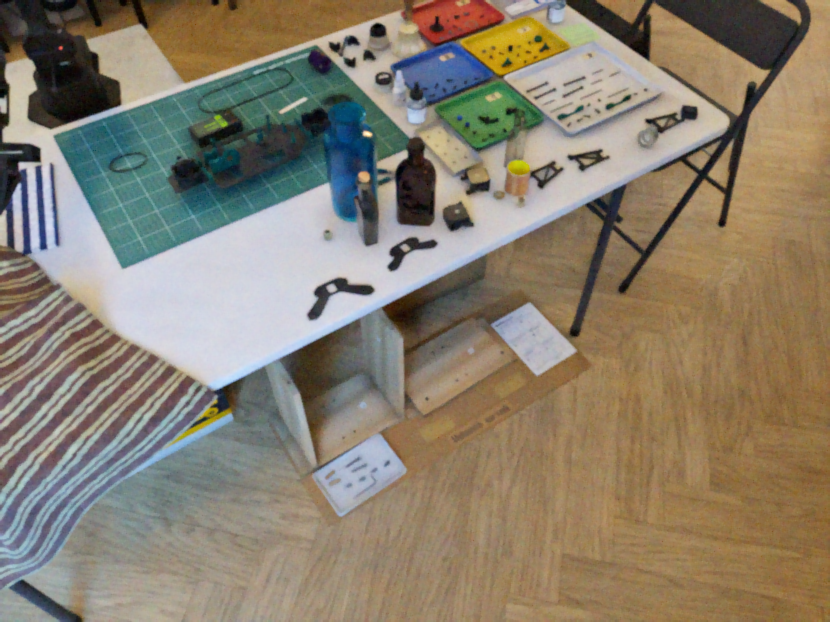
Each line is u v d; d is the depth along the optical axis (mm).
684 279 2157
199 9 3079
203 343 1107
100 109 1598
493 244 1244
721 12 1773
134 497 1723
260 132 1328
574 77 1536
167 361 1086
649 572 1621
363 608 1569
